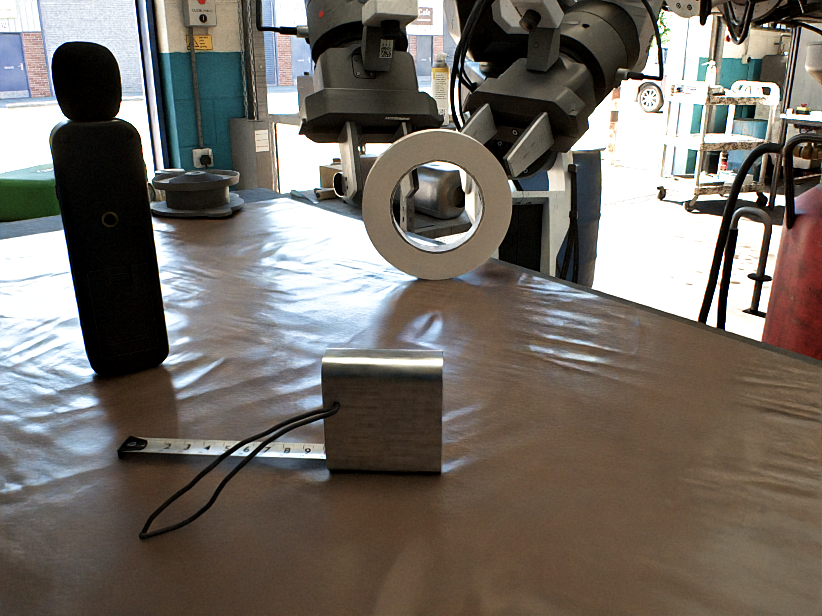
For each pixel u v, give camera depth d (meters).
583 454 0.333
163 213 0.827
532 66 0.620
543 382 0.408
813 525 0.279
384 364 0.299
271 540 0.273
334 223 0.797
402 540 0.274
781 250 1.699
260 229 0.770
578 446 0.340
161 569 0.257
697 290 3.346
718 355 0.443
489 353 0.448
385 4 0.509
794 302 1.646
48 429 0.354
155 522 0.283
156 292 0.411
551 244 1.065
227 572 0.256
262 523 0.284
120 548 0.267
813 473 0.315
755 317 2.995
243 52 3.228
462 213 2.734
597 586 0.249
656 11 0.664
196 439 0.346
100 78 0.358
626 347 0.456
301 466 0.324
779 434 0.349
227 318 0.508
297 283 0.586
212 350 0.452
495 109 0.633
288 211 0.860
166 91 3.264
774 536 0.273
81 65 0.352
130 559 0.262
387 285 0.581
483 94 0.628
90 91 0.357
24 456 0.329
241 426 0.359
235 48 3.331
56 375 0.416
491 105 0.632
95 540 0.272
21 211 1.013
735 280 3.498
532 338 0.471
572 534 0.277
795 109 5.040
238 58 3.355
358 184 0.559
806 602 0.238
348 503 0.297
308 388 0.401
